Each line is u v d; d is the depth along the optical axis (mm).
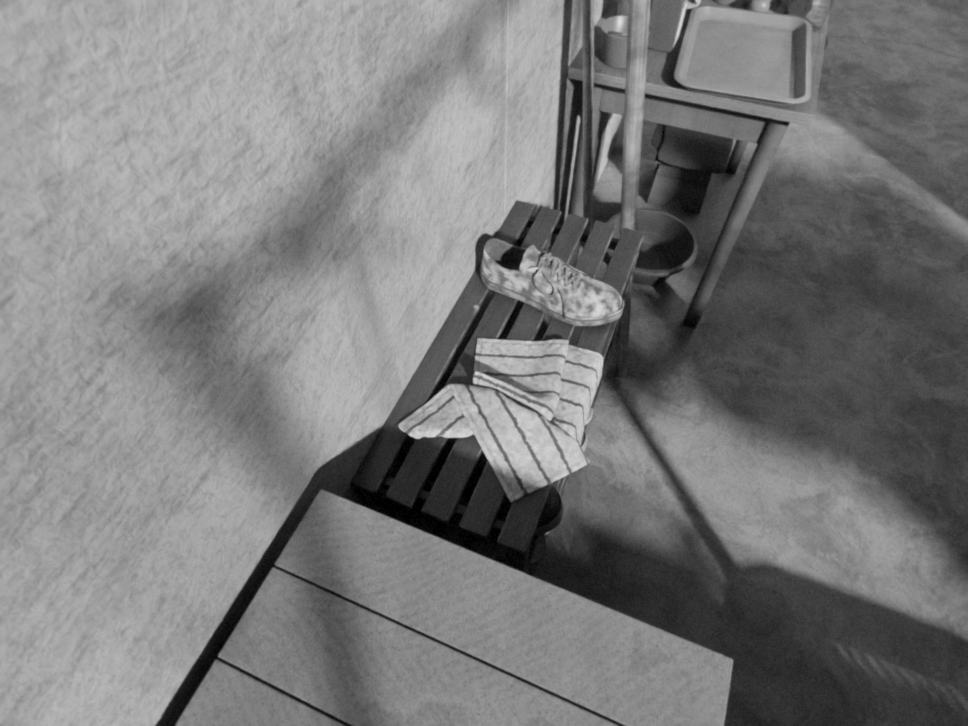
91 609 442
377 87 590
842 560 1377
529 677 569
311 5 464
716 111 1268
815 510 1450
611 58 1261
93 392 384
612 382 1681
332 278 623
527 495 826
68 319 351
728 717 1190
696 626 1293
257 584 676
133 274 385
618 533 1418
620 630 593
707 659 577
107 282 368
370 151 615
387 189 676
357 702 557
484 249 1006
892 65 2737
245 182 456
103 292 368
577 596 613
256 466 597
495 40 843
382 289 746
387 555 640
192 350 458
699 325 1806
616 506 1459
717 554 1387
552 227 1162
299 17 455
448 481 839
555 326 1009
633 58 981
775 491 1480
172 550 511
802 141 2380
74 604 425
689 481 1498
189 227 417
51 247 328
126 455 428
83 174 332
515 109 1027
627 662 576
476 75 818
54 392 357
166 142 377
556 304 995
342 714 551
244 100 429
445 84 734
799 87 1203
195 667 606
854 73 2696
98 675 472
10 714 401
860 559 1378
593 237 1143
